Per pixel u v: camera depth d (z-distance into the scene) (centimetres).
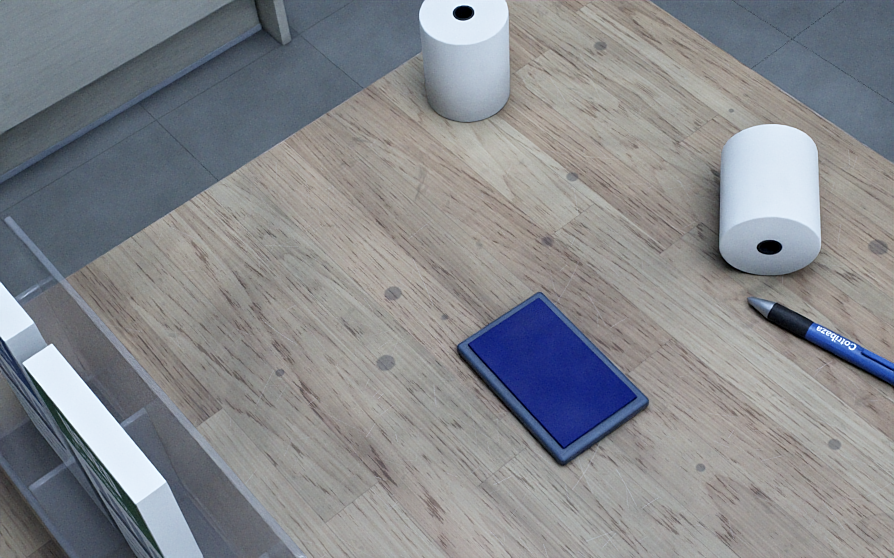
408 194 94.7
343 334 87.8
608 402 82.2
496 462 81.4
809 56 224.5
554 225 92.2
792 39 227.1
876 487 79.0
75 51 203.6
